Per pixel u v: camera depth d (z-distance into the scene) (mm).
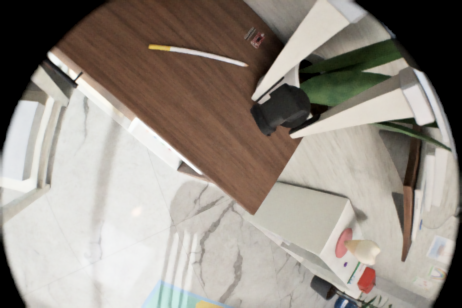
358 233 1022
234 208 1294
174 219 1108
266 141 419
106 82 242
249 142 398
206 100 336
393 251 958
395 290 2255
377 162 548
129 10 213
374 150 517
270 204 1217
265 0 297
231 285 1421
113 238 946
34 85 535
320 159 786
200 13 280
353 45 284
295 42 79
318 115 122
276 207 1168
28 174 524
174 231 1121
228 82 348
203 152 355
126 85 261
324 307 2488
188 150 340
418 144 277
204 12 283
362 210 877
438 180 307
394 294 2201
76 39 185
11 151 415
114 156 878
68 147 740
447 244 477
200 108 334
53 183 727
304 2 254
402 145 361
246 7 320
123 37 230
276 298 1753
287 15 312
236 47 337
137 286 1058
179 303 1221
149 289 1101
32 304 672
